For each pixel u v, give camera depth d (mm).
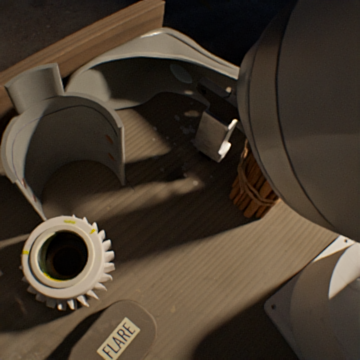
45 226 256
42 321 268
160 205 331
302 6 59
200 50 361
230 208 340
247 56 123
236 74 344
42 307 273
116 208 323
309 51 51
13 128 232
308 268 307
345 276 245
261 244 328
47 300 247
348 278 244
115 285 291
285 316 293
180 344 276
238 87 130
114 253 304
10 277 280
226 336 284
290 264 322
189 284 301
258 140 84
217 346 279
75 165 337
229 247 322
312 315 254
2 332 259
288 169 72
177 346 275
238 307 297
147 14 394
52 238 259
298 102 57
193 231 324
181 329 282
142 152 355
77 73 304
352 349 221
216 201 342
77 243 275
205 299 297
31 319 267
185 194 340
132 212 324
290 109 61
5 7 1510
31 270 240
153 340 260
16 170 241
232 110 273
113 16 374
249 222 337
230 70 347
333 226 72
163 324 282
